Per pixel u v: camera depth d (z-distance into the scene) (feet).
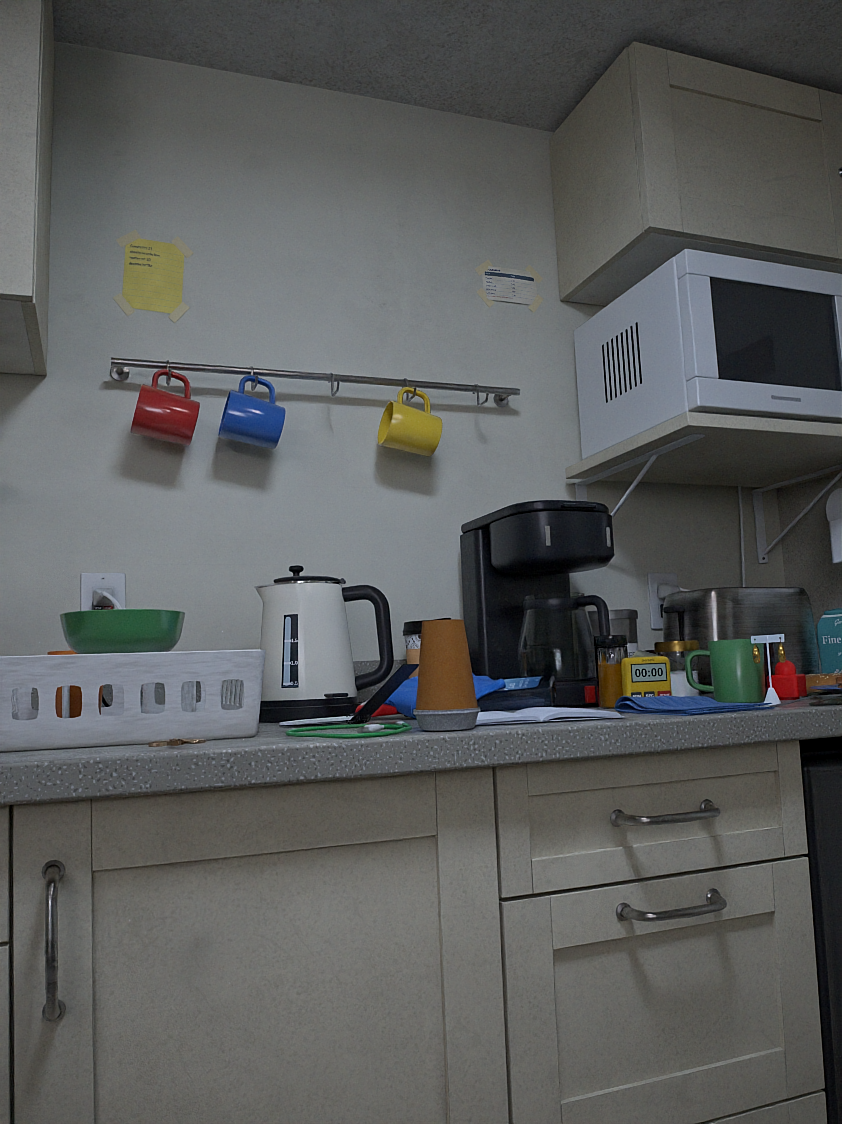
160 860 2.838
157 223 5.080
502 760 3.159
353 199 5.525
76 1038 2.687
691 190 5.147
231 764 2.838
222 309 5.148
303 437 5.219
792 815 3.705
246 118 5.348
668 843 3.484
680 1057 3.414
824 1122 3.574
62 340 4.818
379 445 5.377
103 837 2.789
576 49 5.275
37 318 4.006
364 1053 3.005
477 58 5.326
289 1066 2.916
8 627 4.547
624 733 3.343
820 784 3.853
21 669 3.018
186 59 5.221
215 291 5.147
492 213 5.860
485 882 3.204
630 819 3.345
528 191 5.981
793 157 5.468
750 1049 3.526
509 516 4.728
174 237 5.104
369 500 5.311
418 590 5.345
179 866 2.880
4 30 3.880
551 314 5.917
